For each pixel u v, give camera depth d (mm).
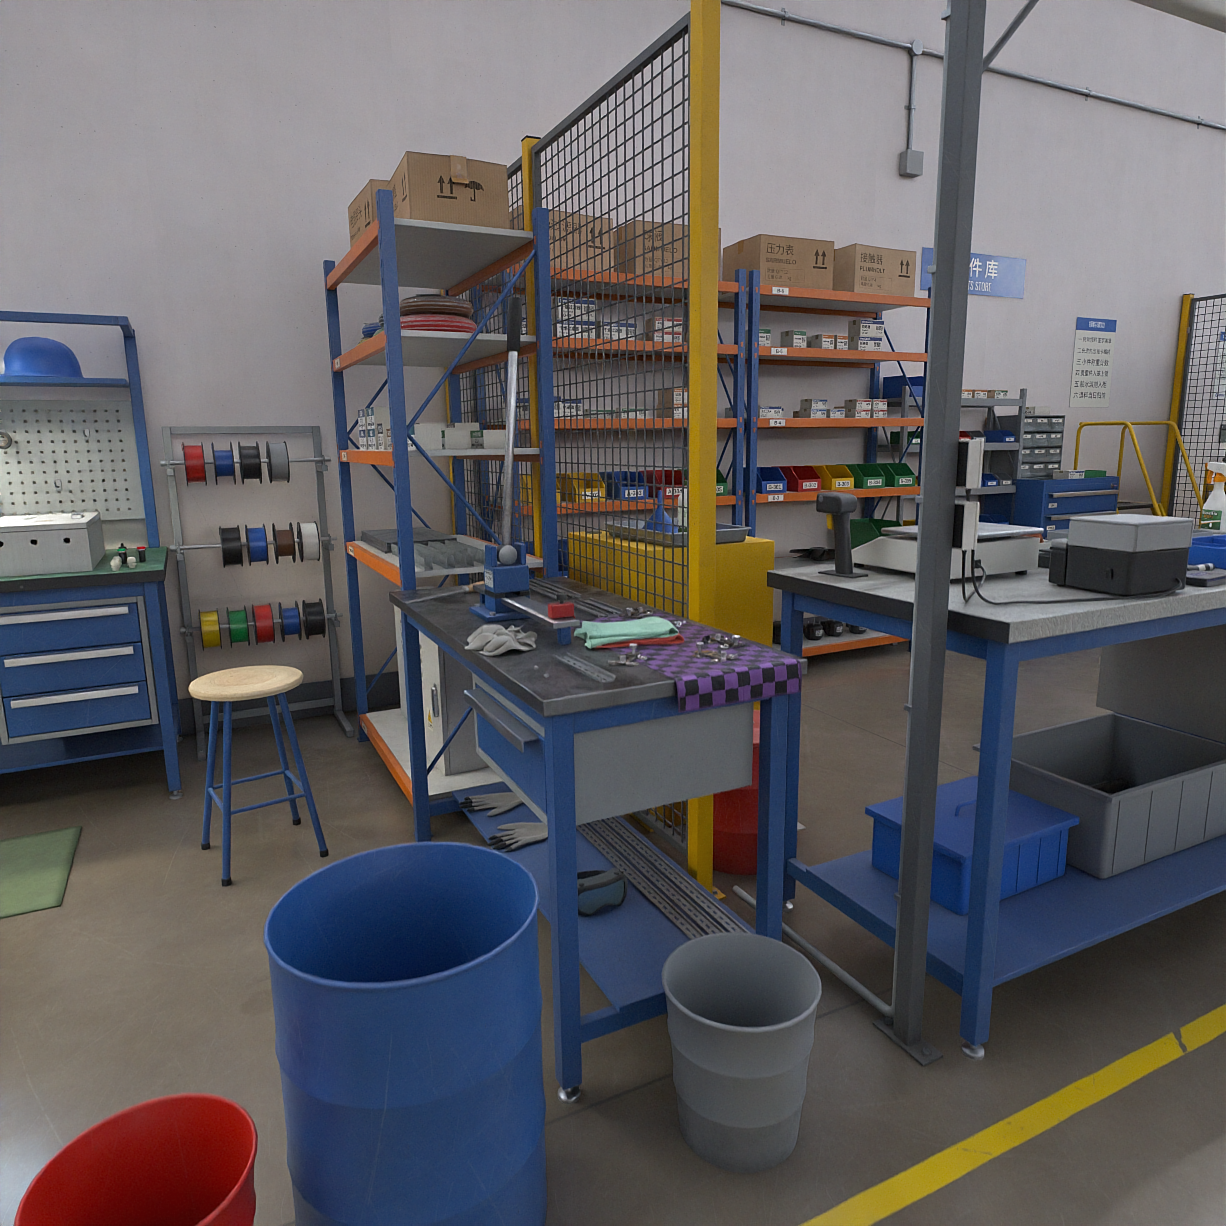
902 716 3770
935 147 4948
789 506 4907
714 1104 1414
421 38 3624
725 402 4599
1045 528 5212
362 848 2610
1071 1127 1522
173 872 2479
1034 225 5403
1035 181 5344
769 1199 1386
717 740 1663
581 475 4029
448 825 2758
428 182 2455
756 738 2352
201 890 2376
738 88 4324
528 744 1595
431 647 2830
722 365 4552
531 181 2810
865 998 1837
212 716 2521
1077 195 5530
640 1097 1605
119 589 2817
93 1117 1576
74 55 3112
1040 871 2013
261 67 3380
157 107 3250
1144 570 1667
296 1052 1141
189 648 3542
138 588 2841
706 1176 1431
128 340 3278
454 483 3557
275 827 2762
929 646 1562
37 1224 1079
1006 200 5262
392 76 3598
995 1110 1562
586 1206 1378
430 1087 1119
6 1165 1473
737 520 4186
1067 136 5403
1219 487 2728
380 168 3637
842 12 4521
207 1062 1712
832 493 1993
